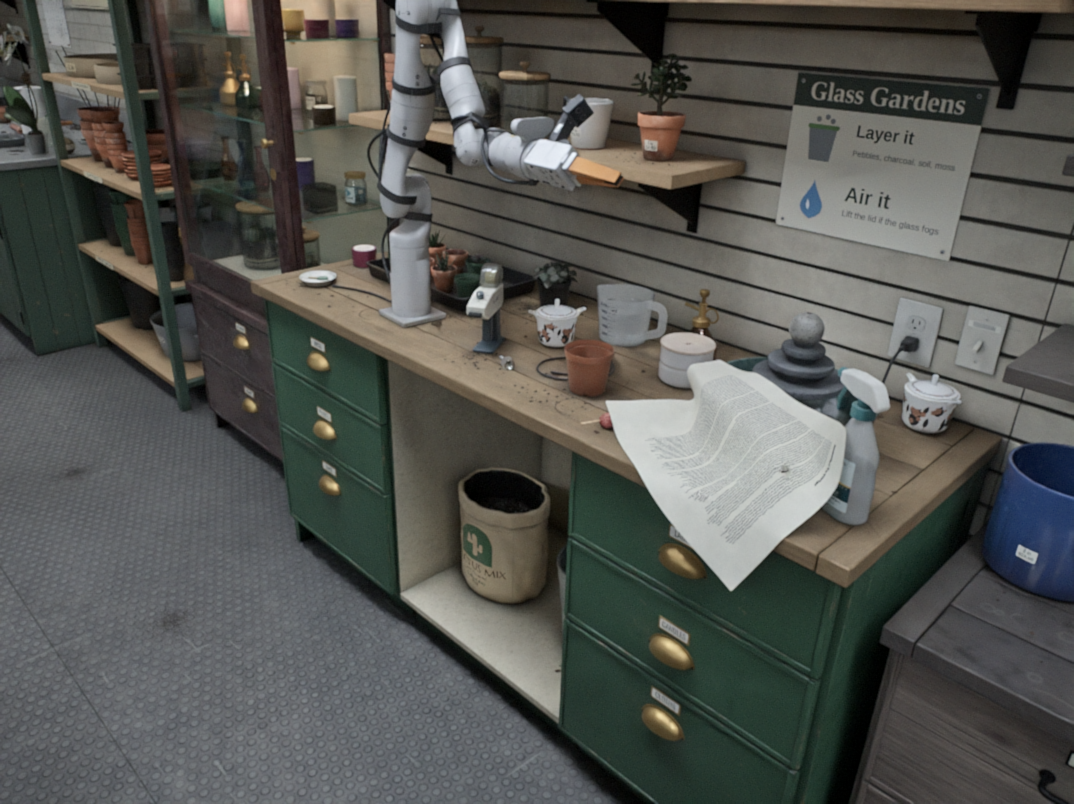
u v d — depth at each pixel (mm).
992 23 1267
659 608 1554
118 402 3612
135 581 2531
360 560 2398
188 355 3697
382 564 2306
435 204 2612
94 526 2783
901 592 1475
